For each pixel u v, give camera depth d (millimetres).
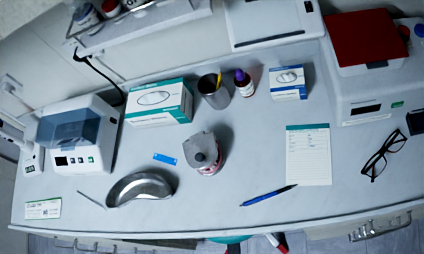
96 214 776
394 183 566
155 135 820
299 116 707
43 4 227
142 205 743
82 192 824
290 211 622
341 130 658
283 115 722
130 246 1150
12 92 829
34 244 1886
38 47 696
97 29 584
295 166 658
